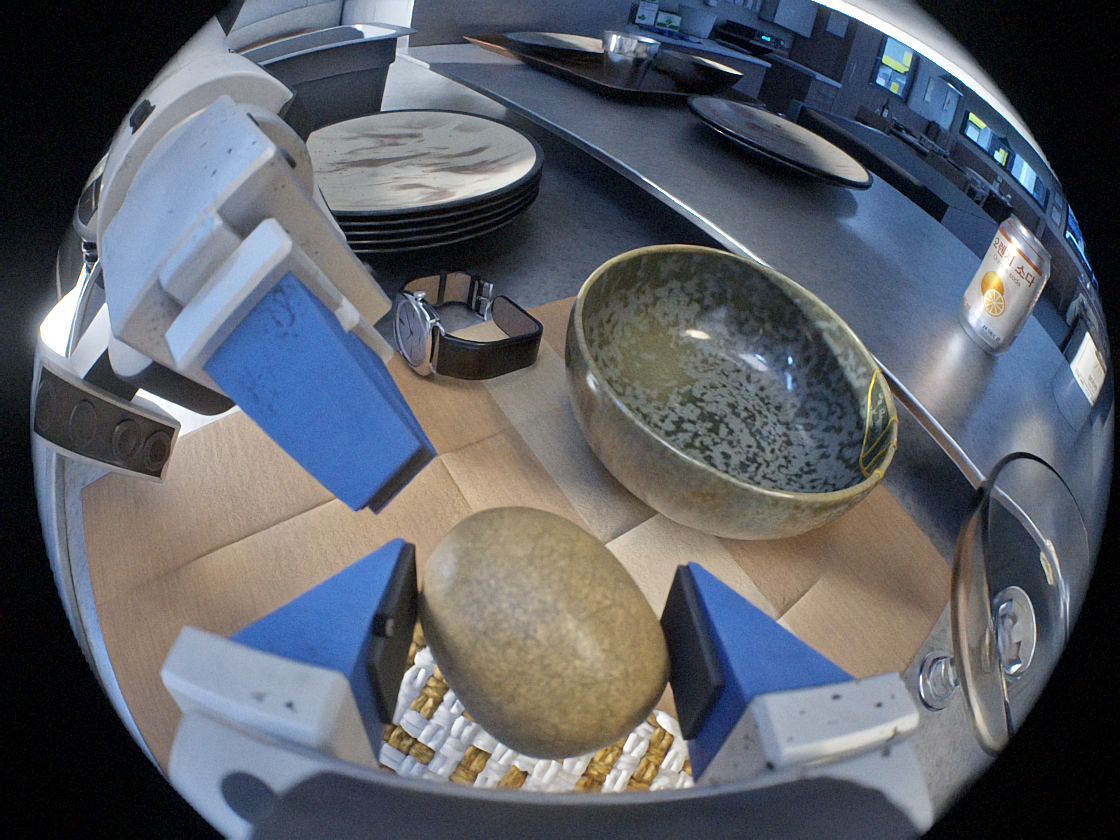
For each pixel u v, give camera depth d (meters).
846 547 0.238
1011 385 0.307
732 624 0.075
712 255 0.266
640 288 0.268
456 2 0.650
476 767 0.145
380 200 0.322
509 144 0.387
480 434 0.246
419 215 0.304
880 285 0.341
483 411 0.255
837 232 0.390
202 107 0.093
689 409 0.260
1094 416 0.337
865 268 0.354
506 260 0.351
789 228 0.365
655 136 0.453
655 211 0.446
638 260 0.252
